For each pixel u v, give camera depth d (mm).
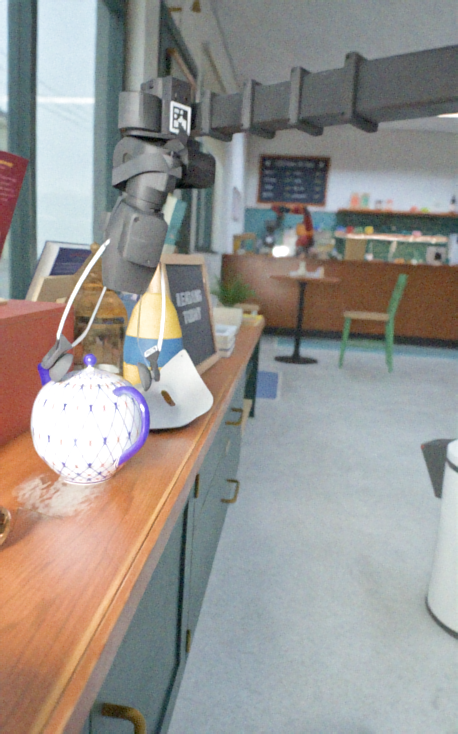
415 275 5868
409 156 7742
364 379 4043
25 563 496
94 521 580
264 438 2541
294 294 6061
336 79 493
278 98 538
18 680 359
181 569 876
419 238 7702
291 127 566
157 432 879
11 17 1700
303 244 6713
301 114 521
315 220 8052
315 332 6142
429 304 5907
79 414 616
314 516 1794
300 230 6880
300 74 512
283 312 6114
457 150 7649
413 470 2266
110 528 567
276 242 8180
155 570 647
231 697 1031
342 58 5170
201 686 1054
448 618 1253
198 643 1174
